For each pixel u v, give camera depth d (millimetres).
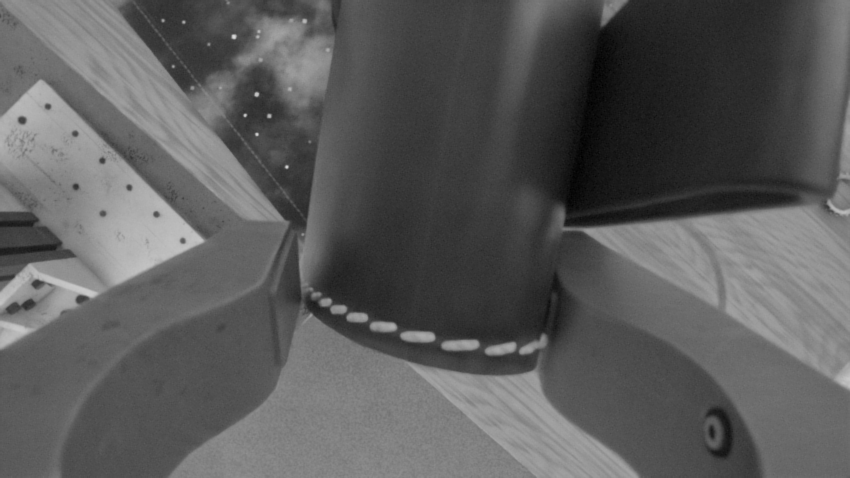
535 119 76
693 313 79
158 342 71
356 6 100
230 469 1043
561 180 80
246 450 1043
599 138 79
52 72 548
